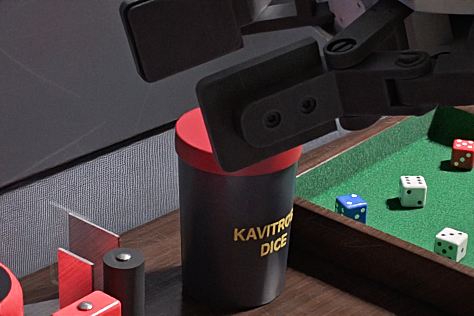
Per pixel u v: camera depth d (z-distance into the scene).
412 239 0.875
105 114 0.840
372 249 0.830
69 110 0.817
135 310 0.748
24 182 0.817
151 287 0.825
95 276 0.788
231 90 0.431
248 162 0.443
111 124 0.847
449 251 0.845
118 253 0.748
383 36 0.440
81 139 0.833
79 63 0.811
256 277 0.799
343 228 0.839
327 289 0.830
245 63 0.433
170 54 0.508
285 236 0.802
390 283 0.829
